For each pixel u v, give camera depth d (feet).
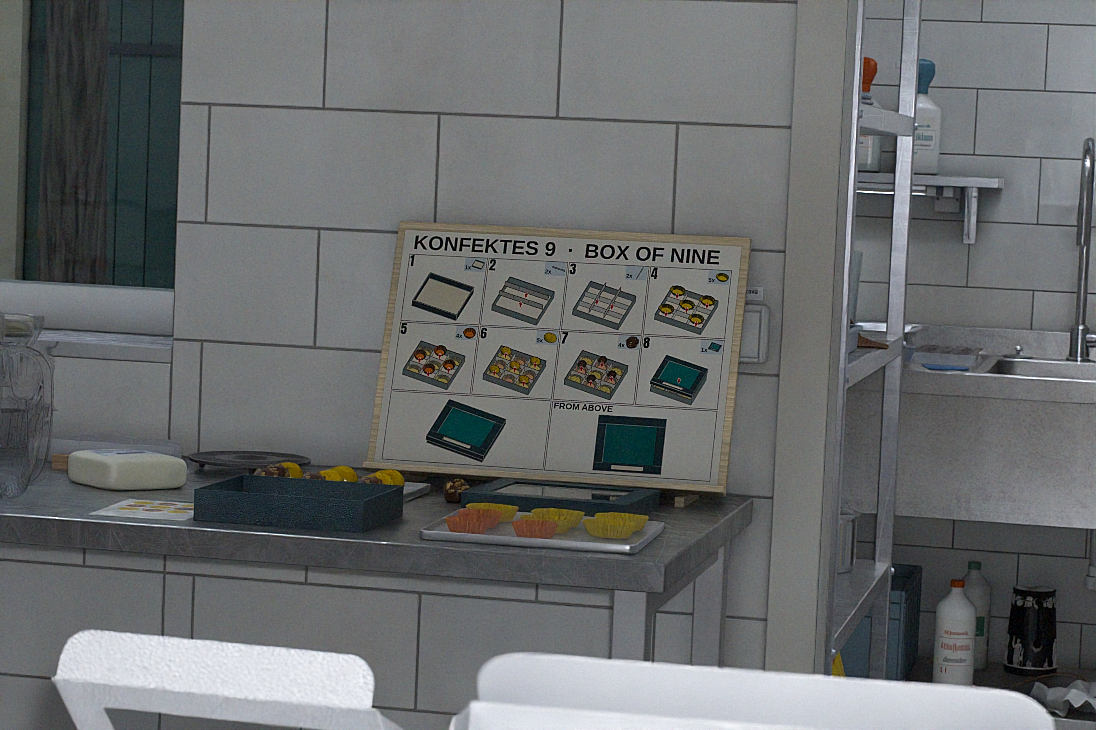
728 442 10.620
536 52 11.051
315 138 11.278
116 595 11.598
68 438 10.984
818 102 10.791
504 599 11.232
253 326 11.388
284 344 11.366
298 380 11.360
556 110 11.052
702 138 10.925
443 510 10.143
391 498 9.777
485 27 11.091
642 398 10.736
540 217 11.091
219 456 11.090
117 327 12.183
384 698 11.366
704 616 10.818
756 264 10.910
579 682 3.147
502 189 11.118
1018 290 20.416
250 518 9.528
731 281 10.801
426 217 11.195
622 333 10.827
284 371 11.371
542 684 3.162
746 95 10.876
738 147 10.896
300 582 11.420
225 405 11.437
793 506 10.915
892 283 15.671
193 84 11.379
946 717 3.079
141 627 11.582
